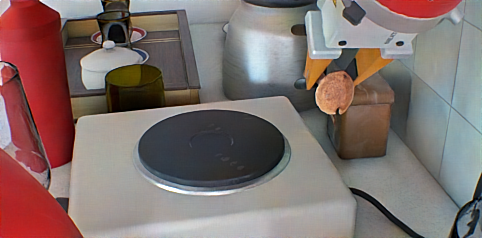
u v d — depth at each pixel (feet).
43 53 2.089
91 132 2.127
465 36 1.872
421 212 2.002
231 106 2.315
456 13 1.085
